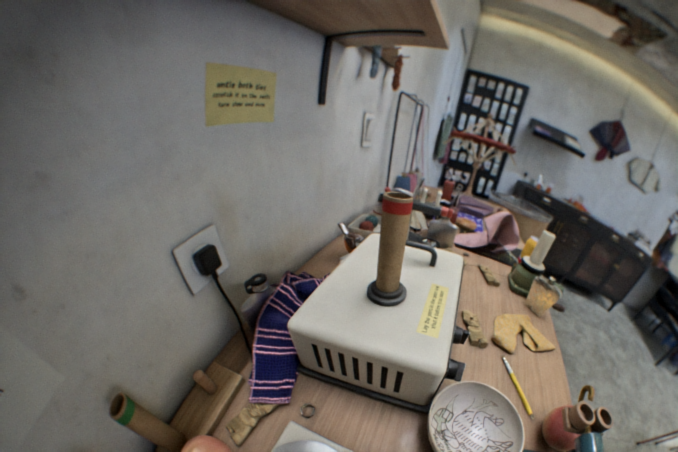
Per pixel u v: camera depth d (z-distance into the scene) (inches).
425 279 14.62
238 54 3.60
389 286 11.80
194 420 9.30
